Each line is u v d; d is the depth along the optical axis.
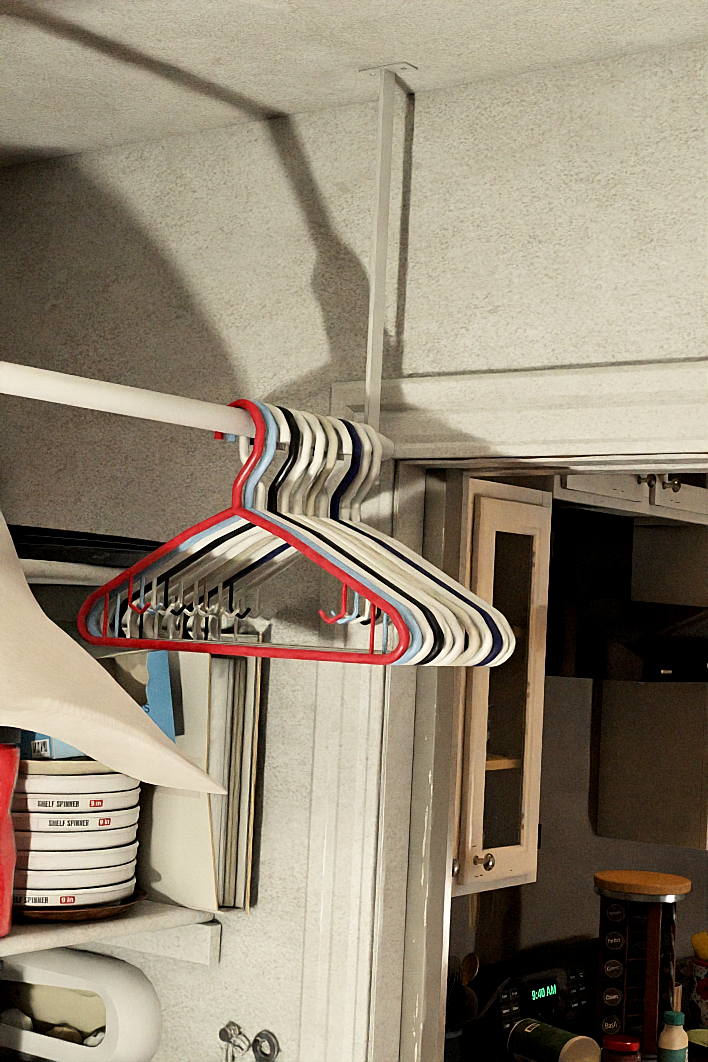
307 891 1.858
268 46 1.738
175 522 2.035
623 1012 3.575
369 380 1.765
